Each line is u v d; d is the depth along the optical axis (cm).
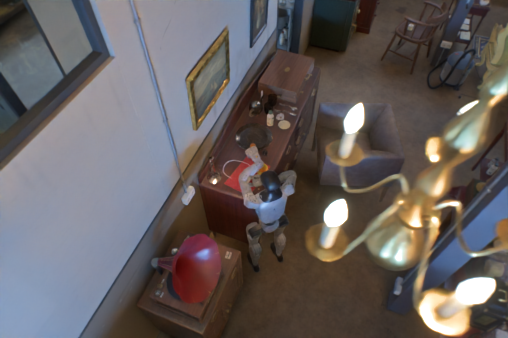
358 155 84.4
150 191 213.7
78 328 184.7
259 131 303.2
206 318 230.1
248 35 288.8
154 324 271.7
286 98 324.7
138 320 251.9
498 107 451.3
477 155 406.3
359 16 531.1
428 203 68.6
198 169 273.8
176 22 186.0
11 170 119.7
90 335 197.6
